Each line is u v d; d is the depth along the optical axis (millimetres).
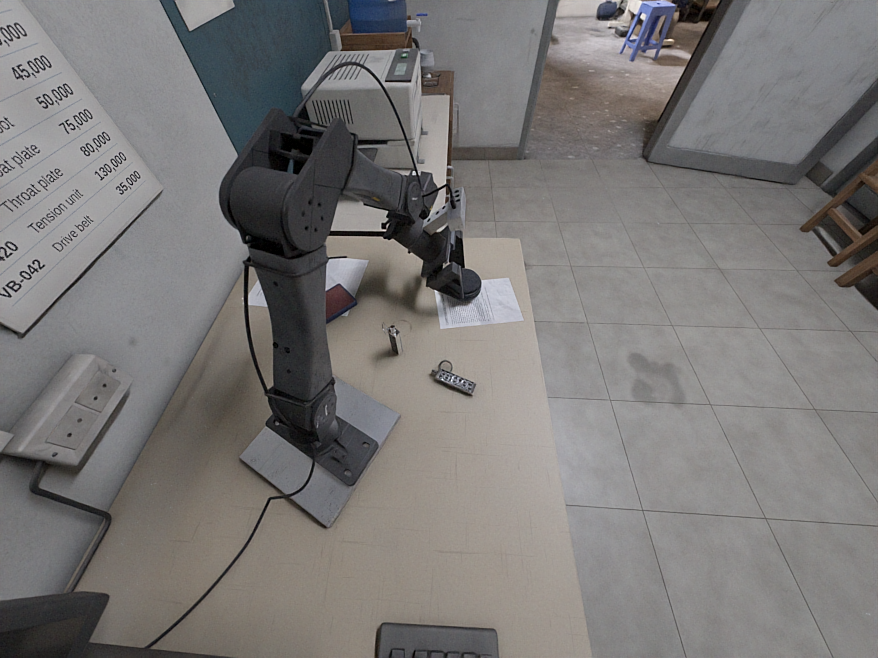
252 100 807
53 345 414
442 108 1391
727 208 2045
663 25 3885
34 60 379
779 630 908
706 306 1591
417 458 514
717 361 1411
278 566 438
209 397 590
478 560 434
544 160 2473
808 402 1290
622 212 2058
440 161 1124
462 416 552
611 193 2185
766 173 2172
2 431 355
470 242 820
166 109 567
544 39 1900
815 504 1084
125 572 440
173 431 554
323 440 473
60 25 411
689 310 1580
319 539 454
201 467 517
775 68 1820
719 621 923
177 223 598
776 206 2040
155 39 542
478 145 2426
